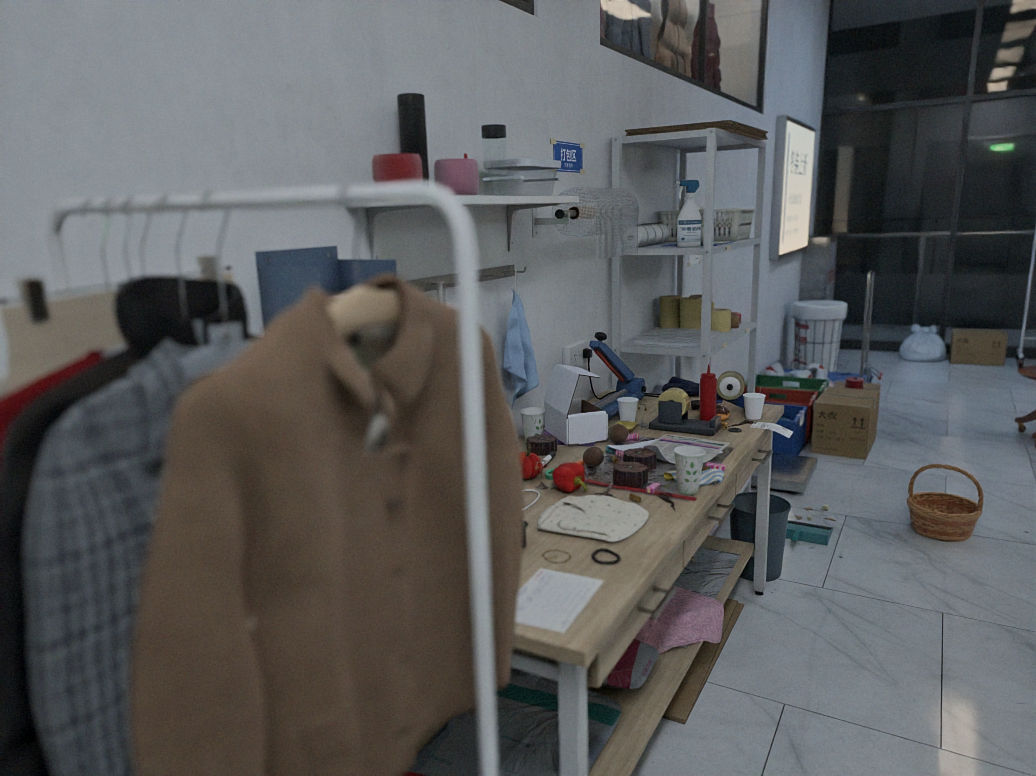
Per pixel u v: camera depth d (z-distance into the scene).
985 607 2.818
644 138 2.914
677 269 3.811
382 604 0.862
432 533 0.959
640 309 3.457
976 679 2.404
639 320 3.458
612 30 3.594
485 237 2.238
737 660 2.526
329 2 1.617
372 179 1.780
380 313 0.844
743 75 4.790
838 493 3.936
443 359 0.929
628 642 1.534
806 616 2.782
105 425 0.795
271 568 0.714
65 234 1.178
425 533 0.949
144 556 0.838
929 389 6.007
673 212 3.429
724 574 2.687
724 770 2.044
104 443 0.796
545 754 1.819
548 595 1.469
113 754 0.829
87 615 0.788
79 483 0.768
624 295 3.266
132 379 0.819
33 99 1.125
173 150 1.325
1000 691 2.346
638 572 1.551
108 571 0.801
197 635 0.652
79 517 0.767
